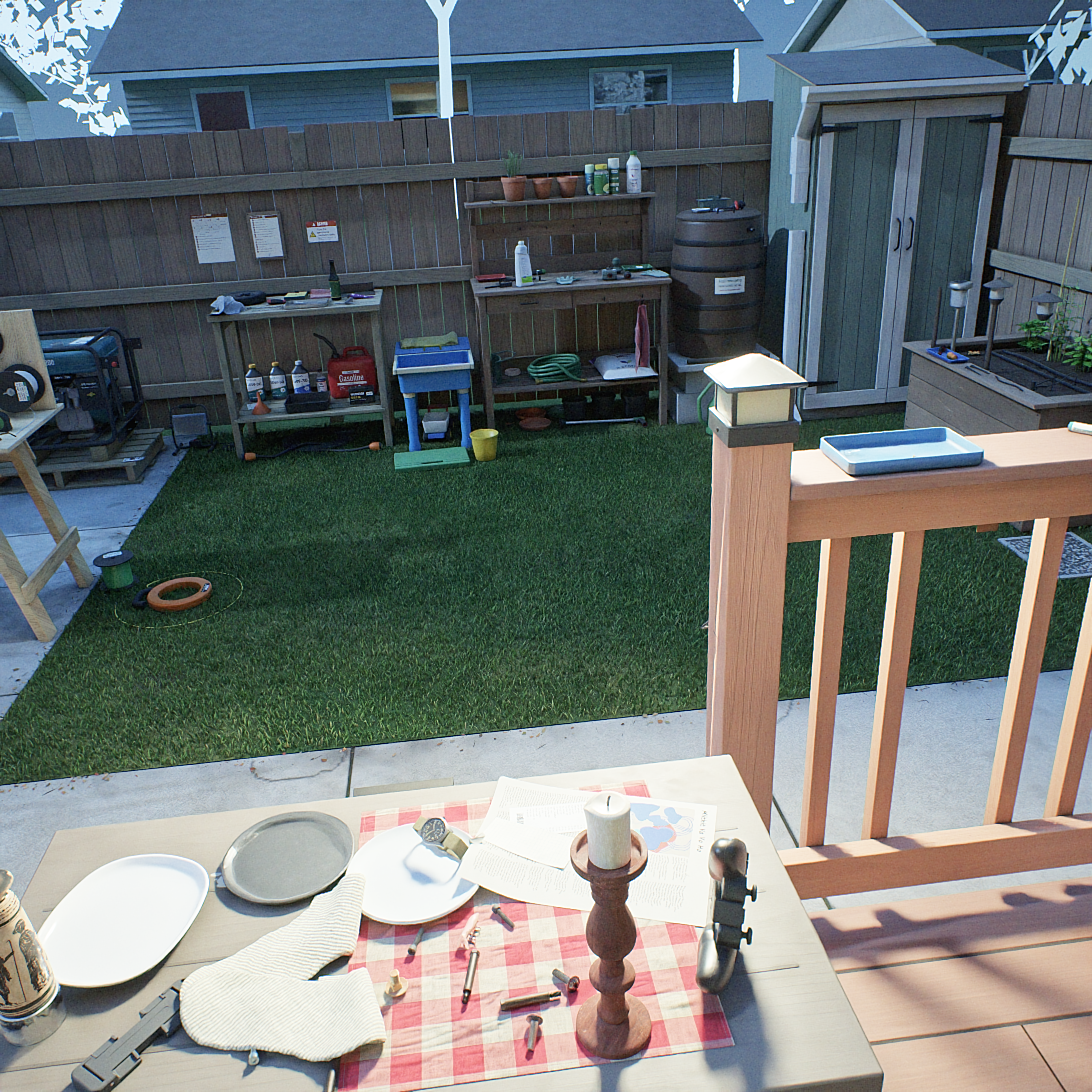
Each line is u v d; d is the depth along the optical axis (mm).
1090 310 4823
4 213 5631
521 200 5719
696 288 5653
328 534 4627
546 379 5892
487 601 3894
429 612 3838
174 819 1307
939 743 2929
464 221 5938
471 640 3643
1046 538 1528
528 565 4181
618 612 3786
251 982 1040
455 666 3478
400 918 1109
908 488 1360
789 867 1693
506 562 4256
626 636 3585
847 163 5283
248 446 5929
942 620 3580
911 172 5329
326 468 5522
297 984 1036
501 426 6088
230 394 5598
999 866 1750
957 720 3030
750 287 5651
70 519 4989
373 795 1332
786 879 1151
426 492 5092
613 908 898
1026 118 5198
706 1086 915
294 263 5925
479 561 4279
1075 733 1696
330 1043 961
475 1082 931
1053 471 1375
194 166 5647
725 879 1007
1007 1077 1499
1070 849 1753
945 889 2395
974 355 4980
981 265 5585
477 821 1271
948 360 4642
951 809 2659
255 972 1058
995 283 4440
